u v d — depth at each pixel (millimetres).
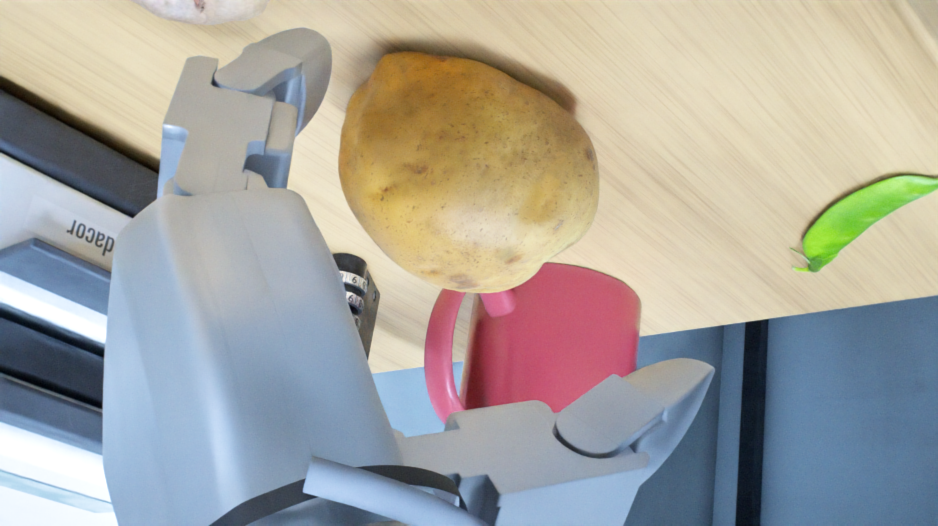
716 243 486
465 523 177
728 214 462
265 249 211
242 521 177
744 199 449
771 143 409
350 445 194
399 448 220
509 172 358
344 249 547
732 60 368
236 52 404
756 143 411
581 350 510
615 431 237
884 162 410
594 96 398
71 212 448
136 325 209
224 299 200
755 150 415
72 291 431
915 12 339
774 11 343
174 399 194
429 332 491
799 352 1617
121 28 401
